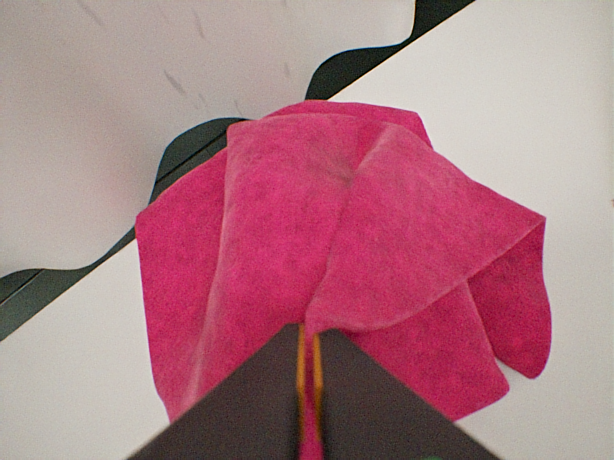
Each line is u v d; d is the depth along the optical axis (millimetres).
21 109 126
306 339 97
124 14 144
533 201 171
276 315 118
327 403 70
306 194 127
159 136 204
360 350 89
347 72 469
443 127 191
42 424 169
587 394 141
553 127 182
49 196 152
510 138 183
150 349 172
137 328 179
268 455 56
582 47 195
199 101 199
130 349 176
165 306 178
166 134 207
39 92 131
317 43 203
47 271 401
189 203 188
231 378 78
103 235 187
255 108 200
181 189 190
